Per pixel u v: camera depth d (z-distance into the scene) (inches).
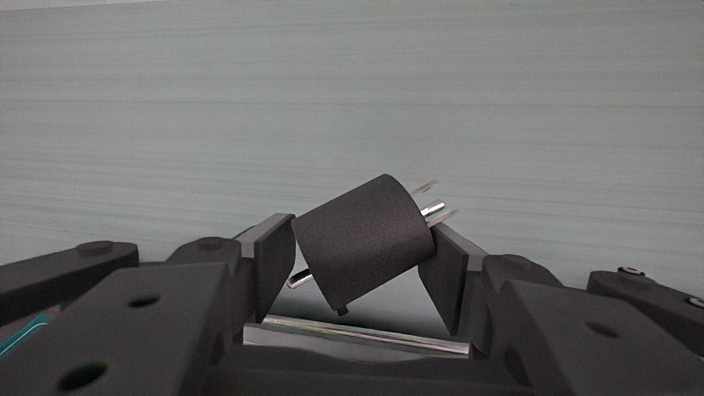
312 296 11.25
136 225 9.18
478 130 4.58
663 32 3.26
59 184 8.06
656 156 4.40
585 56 3.56
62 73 5.13
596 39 3.41
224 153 5.98
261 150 5.73
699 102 3.74
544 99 4.04
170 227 8.89
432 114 4.51
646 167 4.57
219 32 4.11
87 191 8.09
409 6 3.48
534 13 3.33
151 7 4.00
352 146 5.26
